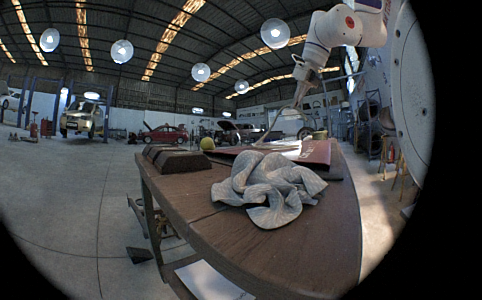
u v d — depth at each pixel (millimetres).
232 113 19848
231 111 19473
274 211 89
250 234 72
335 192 90
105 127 6421
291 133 4760
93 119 4885
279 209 83
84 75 8771
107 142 6536
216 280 249
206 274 293
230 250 56
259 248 53
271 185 117
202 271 315
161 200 154
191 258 424
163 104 13641
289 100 13134
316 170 177
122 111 10758
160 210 790
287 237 56
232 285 207
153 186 190
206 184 199
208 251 64
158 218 791
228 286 203
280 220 76
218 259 54
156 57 9294
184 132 10425
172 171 248
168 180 208
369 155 1205
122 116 10704
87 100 8815
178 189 173
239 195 144
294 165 133
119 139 8263
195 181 212
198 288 198
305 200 87
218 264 53
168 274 279
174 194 155
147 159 350
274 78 13252
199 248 73
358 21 101
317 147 320
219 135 9425
